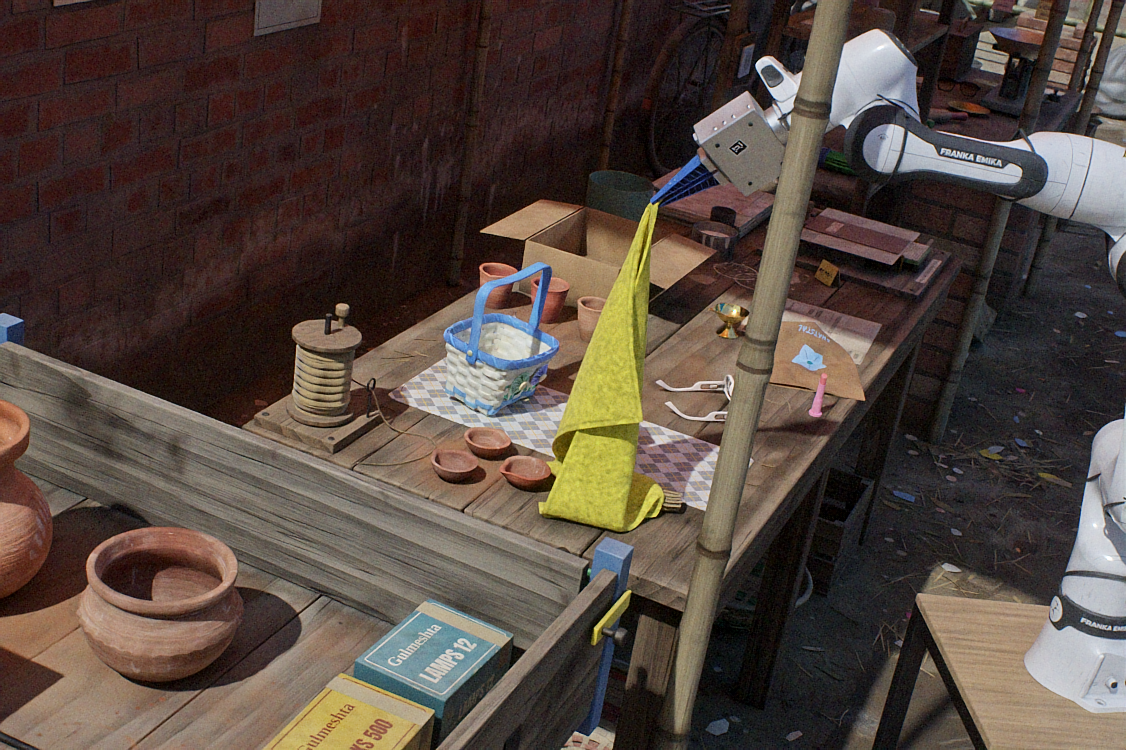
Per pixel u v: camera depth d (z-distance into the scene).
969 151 1.935
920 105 4.305
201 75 3.662
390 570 1.982
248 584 2.047
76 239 3.426
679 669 2.093
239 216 3.998
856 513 3.752
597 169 6.183
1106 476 2.129
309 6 3.986
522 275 2.544
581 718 1.910
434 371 2.695
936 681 3.456
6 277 3.250
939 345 4.606
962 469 4.503
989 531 4.171
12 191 3.185
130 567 1.895
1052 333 5.697
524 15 5.218
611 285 3.022
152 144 3.572
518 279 2.526
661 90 6.758
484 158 5.275
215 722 1.780
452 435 2.488
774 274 1.850
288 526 2.033
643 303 2.196
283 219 4.197
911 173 1.949
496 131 5.293
